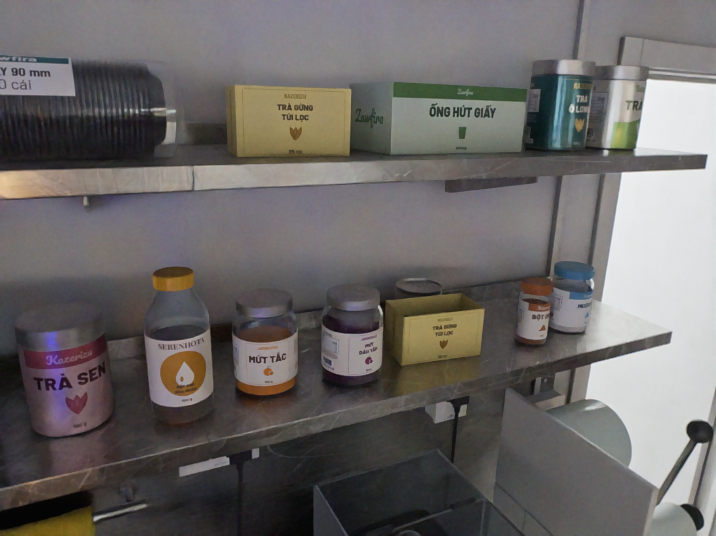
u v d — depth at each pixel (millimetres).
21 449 574
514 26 936
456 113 689
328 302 711
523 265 1096
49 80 479
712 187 1754
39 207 696
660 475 2031
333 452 1004
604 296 2190
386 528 742
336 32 804
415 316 768
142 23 691
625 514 764
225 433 614
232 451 616
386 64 852
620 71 827
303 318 893
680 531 822
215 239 808
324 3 785
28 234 699
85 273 742
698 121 1773
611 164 758
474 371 773
